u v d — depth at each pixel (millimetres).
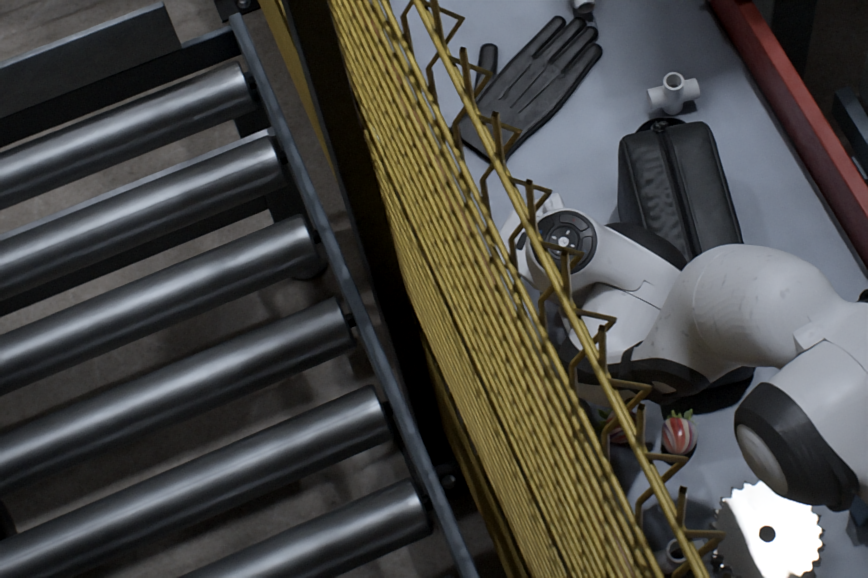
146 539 2222
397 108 1539
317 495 2968
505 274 1230
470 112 1069
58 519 2223
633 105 2252
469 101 1074
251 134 2727
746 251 1545
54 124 2648
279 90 3388
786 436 1401
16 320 3170
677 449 1978
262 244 2394
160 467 3010
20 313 3176
